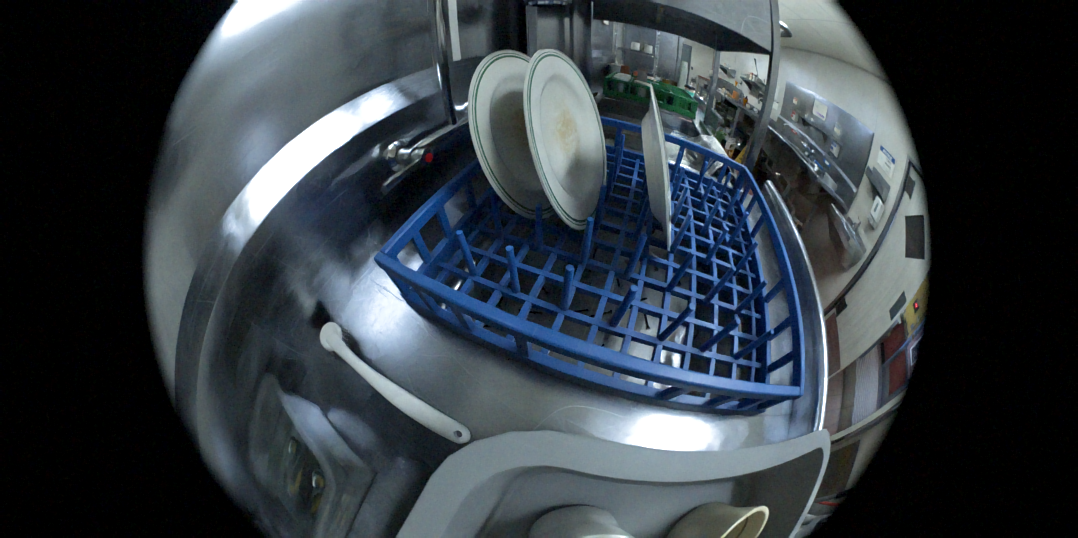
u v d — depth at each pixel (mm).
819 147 836
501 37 422
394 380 228
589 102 345
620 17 631
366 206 291
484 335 242
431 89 316
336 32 110
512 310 453
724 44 434
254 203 115
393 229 358
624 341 245
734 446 141
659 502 118
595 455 91
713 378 134
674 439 174
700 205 378
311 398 182
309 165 178
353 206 268
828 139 629
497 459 91
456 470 84
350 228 273
